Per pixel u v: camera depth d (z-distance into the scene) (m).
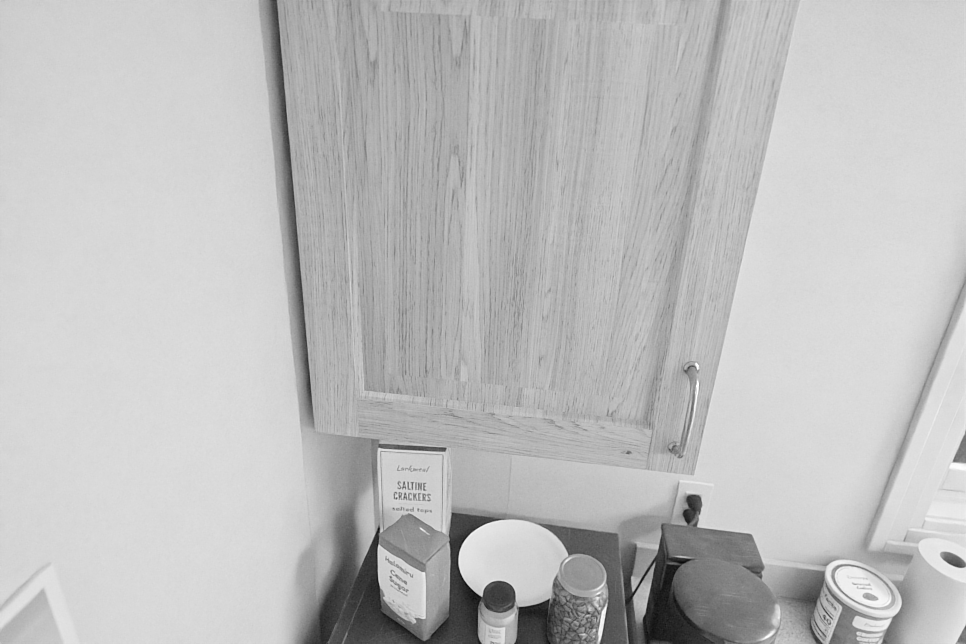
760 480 1.194
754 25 0.617
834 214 0.978
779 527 1.233
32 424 0.423
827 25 0.875
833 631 1.137
